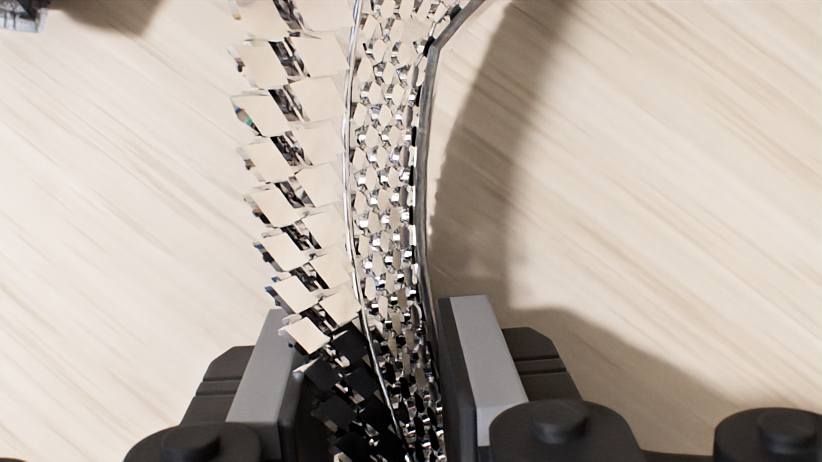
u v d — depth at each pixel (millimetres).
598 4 128
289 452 77
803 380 123
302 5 90
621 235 125
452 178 127
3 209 128
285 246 90
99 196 128
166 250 127
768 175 125
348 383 95
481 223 126
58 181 128
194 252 127
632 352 124
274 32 87
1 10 129
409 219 119
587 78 127
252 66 85
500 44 128
